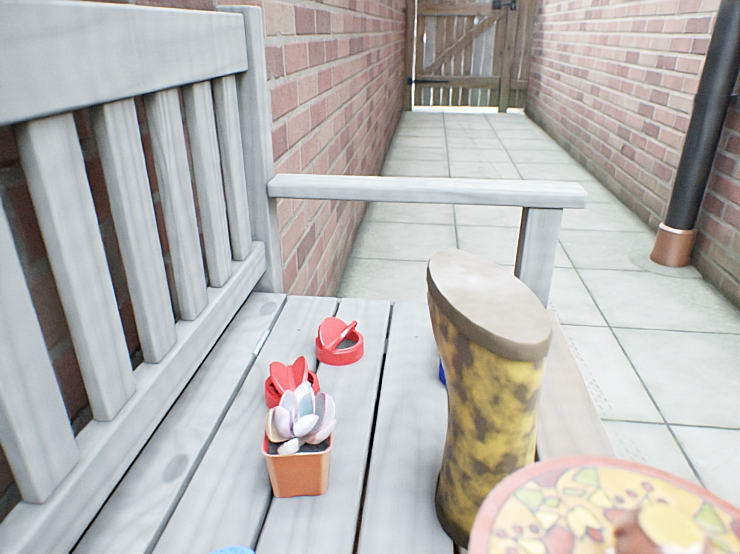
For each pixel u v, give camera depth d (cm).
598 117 328.2
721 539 22.4
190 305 58.5
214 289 66.8
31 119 33.7
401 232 241.0
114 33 40.9
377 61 289.0
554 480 25.3
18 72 31.6
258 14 71.2
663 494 24.6
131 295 48.5
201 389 63.0
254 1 87.4
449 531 44.5
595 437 55.8
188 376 57.2
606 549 21.9
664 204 231.9
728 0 168.4
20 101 31.8
